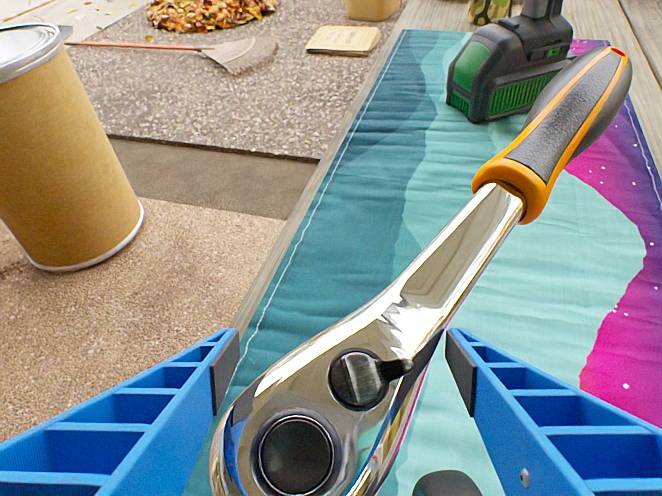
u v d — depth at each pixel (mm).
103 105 2470
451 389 233
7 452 75
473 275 146
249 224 1669
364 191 356
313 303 279
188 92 2520
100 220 1487
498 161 166
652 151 375
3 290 1501
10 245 1664
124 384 100
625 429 78
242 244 1594
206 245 1601
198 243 1611
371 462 113
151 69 2790
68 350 1313
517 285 280
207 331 1334
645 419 215
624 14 628
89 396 1202
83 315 1404
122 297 1449
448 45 557
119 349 1306
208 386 111
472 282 146
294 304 279
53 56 1232
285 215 1743
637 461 78
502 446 92
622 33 561
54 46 1231
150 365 1261
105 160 1464
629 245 298
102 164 1449
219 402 117
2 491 66
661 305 262
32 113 1215
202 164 2033
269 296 285
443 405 227
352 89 2426
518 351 247
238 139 2121
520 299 272
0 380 1252
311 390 120
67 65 1302
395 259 302
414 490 153
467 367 114
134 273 1523
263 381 122
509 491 88
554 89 188
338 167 382
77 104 1333
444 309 139
